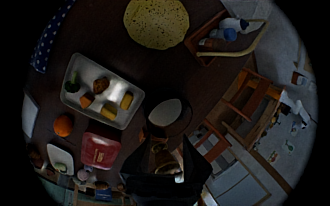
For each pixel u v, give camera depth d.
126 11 0.133
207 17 0.195
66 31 0.095
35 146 0.137
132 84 0.208
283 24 0.355
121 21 0.144
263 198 0.780
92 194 1.136
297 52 0.422
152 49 0.204
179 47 0.223
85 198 1.456
